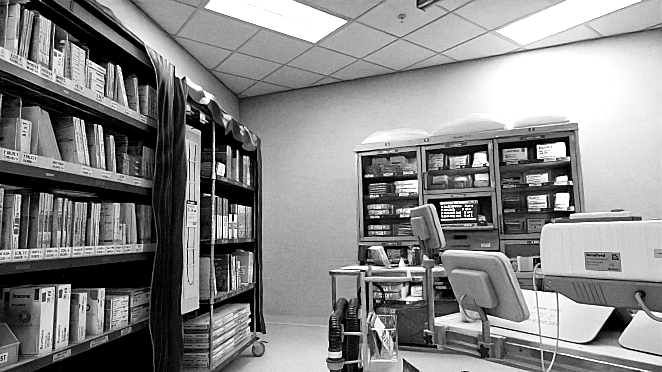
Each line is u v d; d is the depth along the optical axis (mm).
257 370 3428
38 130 1550
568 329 1210
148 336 2292
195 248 2824
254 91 5543
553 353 1107
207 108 2896
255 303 3861
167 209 2255
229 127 3259
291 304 5214
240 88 5418
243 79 5108
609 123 4092
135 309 2079
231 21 3722
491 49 4409
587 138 4151
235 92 5566
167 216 2246
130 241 2030
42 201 1547
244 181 3741
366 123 5063
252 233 4004
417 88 4862
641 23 3917
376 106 5034
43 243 1540
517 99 4435
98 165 1848
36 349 1472
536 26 3931
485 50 4430
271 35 3997
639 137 3986
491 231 3719
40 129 1550
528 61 4429
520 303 1115
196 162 2886
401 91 4933
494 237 3706
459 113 4652
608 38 4165
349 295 4937
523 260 2376
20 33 1493
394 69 4897
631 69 4064
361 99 5118
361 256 3087
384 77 5031
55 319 1585
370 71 4942
